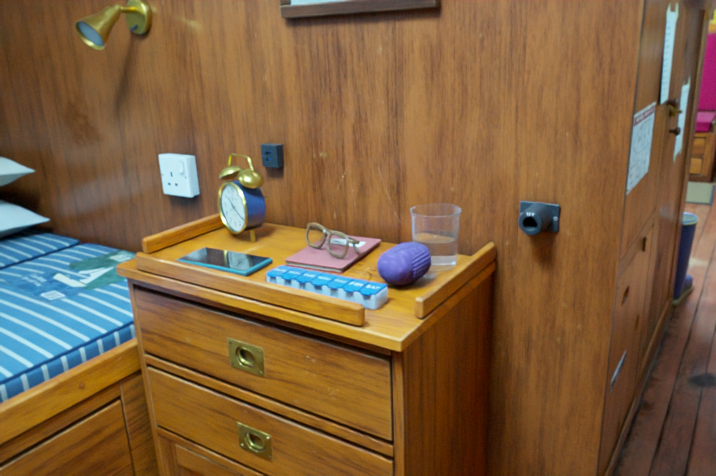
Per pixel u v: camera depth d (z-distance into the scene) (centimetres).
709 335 219.0
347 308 75.8
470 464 102.1
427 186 100.6
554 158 87.7
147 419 114.9
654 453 159.5
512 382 102.1
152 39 126.9
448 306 83.2
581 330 92.8
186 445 107.4
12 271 139.0
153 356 106.0
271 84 112.8
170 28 123.1
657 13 116.1
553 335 95.6
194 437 105.2
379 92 100.6
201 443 104.5
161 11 123.2
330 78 105.2
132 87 134.7
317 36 104.2
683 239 233.7
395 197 104.6
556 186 88.7
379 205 106.9
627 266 129.9
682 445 161.8
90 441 105.0
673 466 154.2
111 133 143.6
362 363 78.6
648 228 148.4
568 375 96.1
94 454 106.0
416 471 83.3
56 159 159.6
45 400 96.4
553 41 83.4
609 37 79.4
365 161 106.0
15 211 161.8
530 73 86.3
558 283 92.7
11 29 154.4
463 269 86.3
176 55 124.4
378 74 99.8
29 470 96.2
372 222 108.8
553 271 92.6
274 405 90.8
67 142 154.7
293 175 116.0
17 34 153.5
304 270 88.8
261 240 111.4
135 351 109.9
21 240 162.1
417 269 85.4
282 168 117.0
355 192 109.0
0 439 91.2
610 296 88.8
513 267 96.1
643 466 154.7
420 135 98.6
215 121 123.5
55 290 125.0
